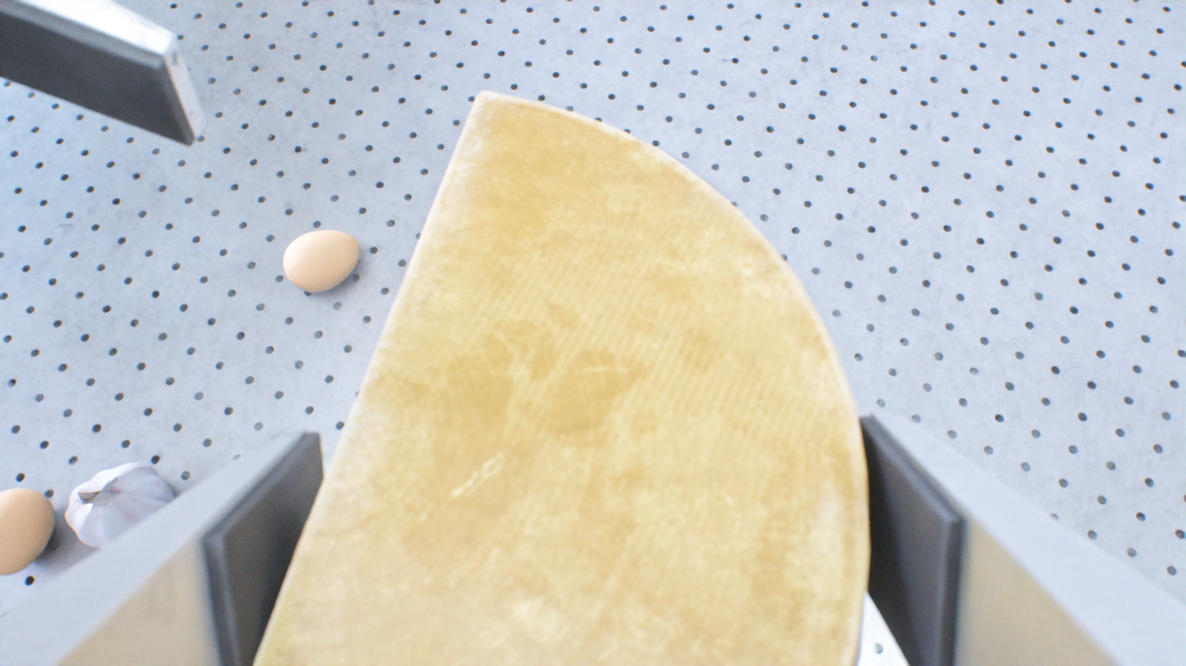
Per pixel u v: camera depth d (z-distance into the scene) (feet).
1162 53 2.233
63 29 0.345
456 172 0.441
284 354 1.961
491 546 0.331
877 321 1.966
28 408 1.923
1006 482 1.823
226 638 0.296
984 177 2.103
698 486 0.342
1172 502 1.801
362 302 2.006
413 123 2.192
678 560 0.327
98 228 2.114
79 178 2.148
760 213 2.076
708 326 0.385
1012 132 2.150
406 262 2.056
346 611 0.319
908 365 1.925
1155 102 2.176
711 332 0.383
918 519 0.309
